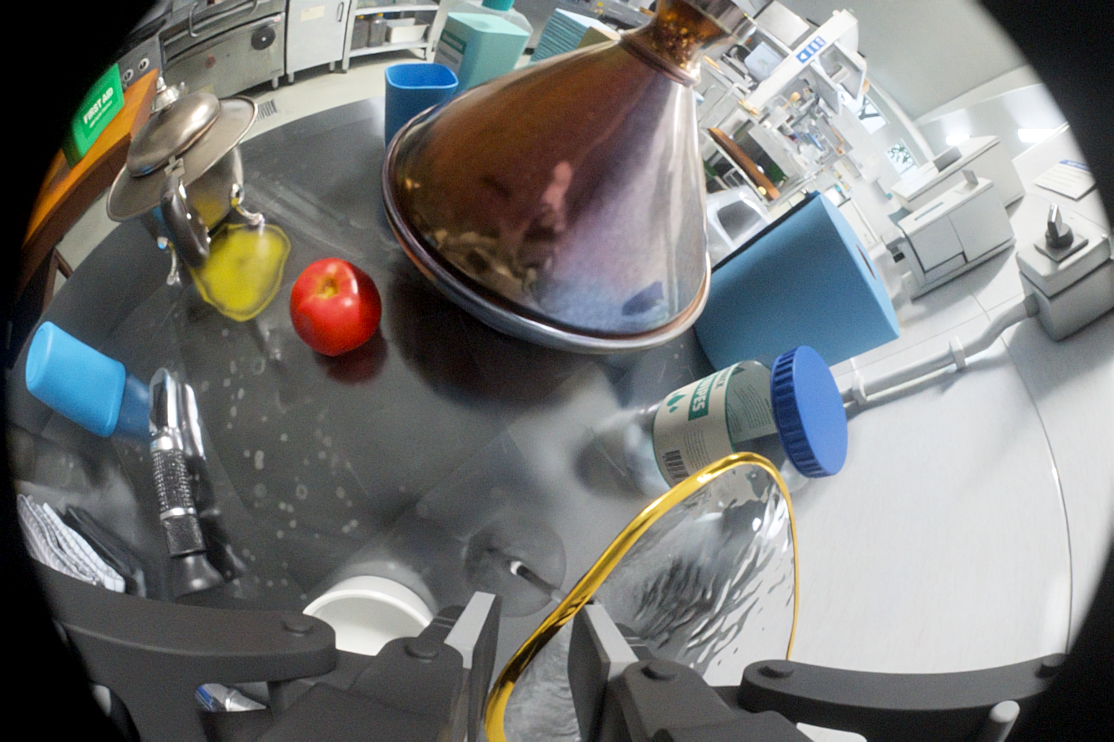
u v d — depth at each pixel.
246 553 0.134
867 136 3.738
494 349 0.258
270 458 0.162
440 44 0.219
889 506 0.186
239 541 0.134
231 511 0.137
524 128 0.134
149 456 0.107
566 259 0.159
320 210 0.221
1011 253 0.150
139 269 0.115
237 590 0.121
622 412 0.293
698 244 0.200
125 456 0.091
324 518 0.169
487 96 0.139
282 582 0.141
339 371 0.201
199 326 0.151
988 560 0.073
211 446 0.141
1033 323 0.099
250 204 0.187
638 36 0.108
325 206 0.224
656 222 0.164
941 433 0.179
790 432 0.167
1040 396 0.076
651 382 0.318
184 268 0.146
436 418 0.223
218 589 0.113
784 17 1.060
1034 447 0.071
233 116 0.104
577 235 0.154
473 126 0.139
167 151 0.065
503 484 0.230
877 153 3.802
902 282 0.408
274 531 0.150
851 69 1.114
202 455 0.135
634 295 0.182
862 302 0.209
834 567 0.190
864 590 0.151
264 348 0.177
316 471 0.176
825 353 0.269
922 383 0.239
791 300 0.262
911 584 0.120
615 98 0.126
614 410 0.289
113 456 0.082
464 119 0.141
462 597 0.192
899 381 0.261
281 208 0.203
